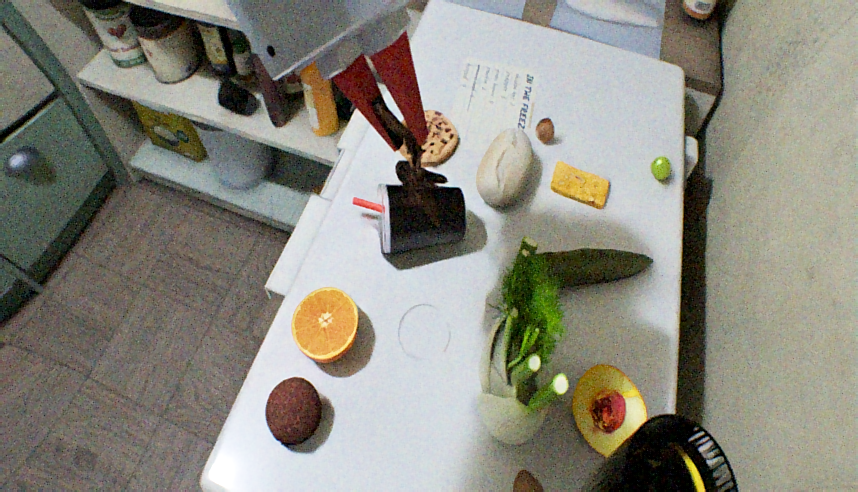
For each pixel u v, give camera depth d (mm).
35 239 1525
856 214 437
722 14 902
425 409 489
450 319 538
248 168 1632
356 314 504
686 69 802
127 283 1625
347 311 506
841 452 394
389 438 475
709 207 763
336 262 572
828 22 567
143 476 1324
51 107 1476
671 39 841
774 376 481
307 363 511
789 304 485
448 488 453
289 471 458
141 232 1728
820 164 497
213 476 454
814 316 447
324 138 1351
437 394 496
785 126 578
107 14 1360
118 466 1335
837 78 518
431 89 721
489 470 462
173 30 1351
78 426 1387
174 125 1642
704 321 683
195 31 1605
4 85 1367
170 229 1736
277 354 515
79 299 1591
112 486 1309
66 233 1673
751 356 532
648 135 681
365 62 305
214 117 1386
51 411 1409
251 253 1691
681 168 654
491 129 681
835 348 417
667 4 895
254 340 1533
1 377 1462
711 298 677
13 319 1554
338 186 648
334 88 1450
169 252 1688
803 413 432
